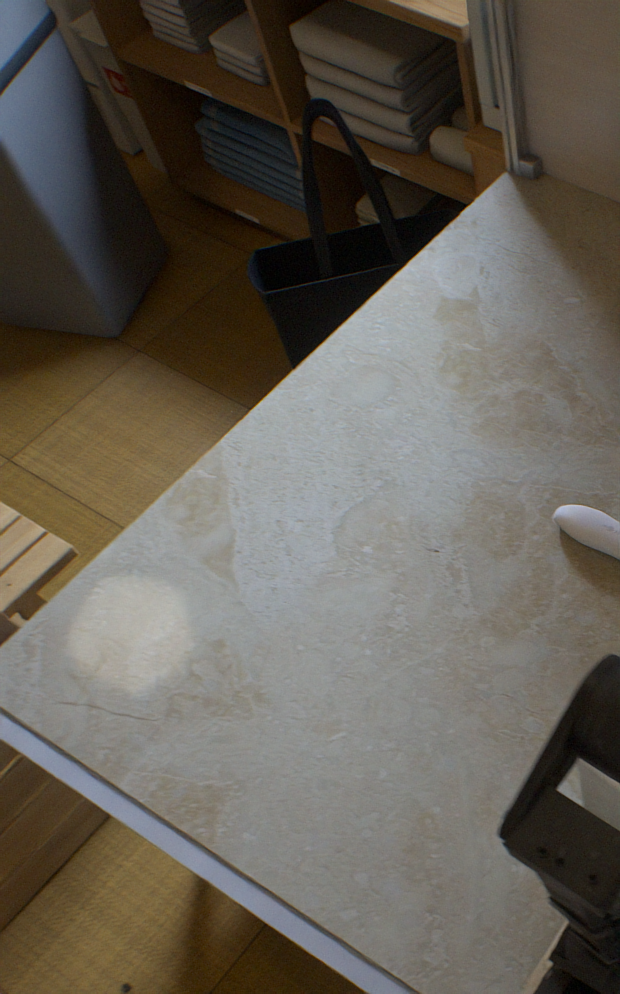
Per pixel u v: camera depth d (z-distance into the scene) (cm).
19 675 121.0
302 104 222.8
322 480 135.1
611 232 158.9
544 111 156.1
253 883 108.4
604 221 160.2
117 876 183.6
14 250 228.1
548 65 148.9
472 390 142.8
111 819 189.0
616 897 52.2
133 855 185.5
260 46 208.1
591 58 143.9
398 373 144.6
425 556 128.8
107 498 226.5
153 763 115.1
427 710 118.0
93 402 240.8
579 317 149.7
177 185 268.6
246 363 246.5
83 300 238.7
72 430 236.6
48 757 116.0
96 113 228.4
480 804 112.2
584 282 153.4
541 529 130.7
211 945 177.3
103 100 271.8
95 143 229.7
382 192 199.8
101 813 187.2
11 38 200.9
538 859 53.4
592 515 126.9
